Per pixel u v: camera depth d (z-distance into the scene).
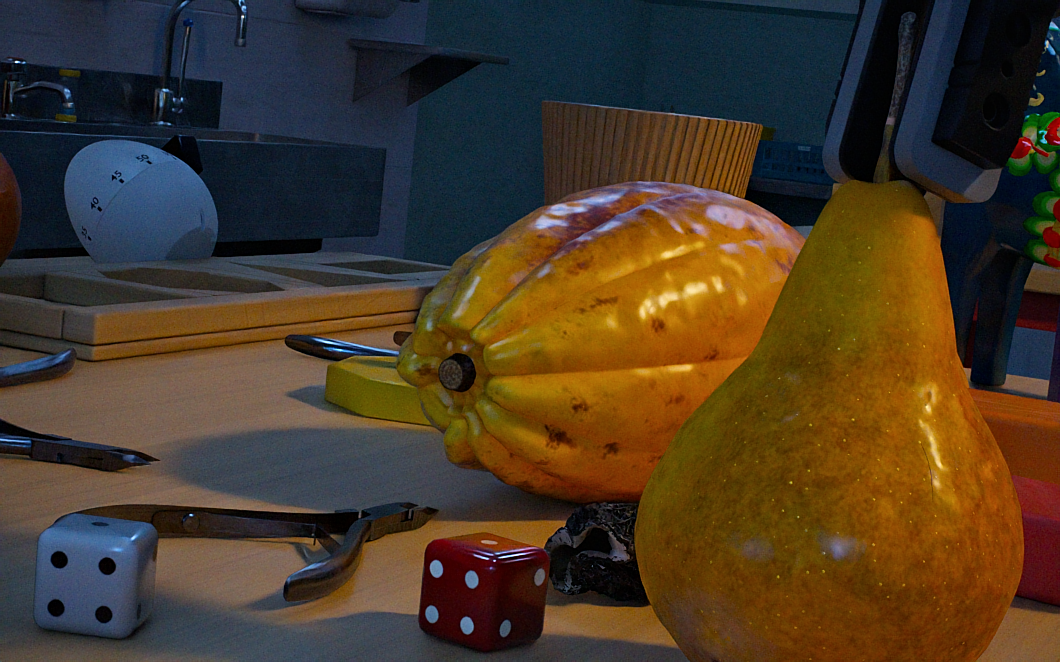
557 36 5.895
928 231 0.365
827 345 0.359
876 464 0.347
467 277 0.520
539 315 0.511
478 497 0.555
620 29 6.339
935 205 2.274
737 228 0.552
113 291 0.825
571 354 0.507
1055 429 0.577
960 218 0.912
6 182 0.846
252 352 0.795
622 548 0.440
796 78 6.383
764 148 5.926
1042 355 4.944
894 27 0.381
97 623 0.376
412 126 5.138
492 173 5.621
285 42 4.512
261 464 0.568
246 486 0.535
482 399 0.510
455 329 0.512
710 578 0.350
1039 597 0.493
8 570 0.420
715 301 0.530
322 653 0.386
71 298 0.834
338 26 4.719
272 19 4.447
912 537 0.343
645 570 0.369
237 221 3.609
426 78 5.056
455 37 5.287
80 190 0.965
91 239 0.962
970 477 0.354
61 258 1.083
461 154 5.423
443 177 5.344
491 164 5.607
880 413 0.351
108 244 0.956
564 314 0.511
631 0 6.389
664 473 0.368
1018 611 0.483
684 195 0.557
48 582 0.376
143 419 0.619
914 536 0.343
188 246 0.965
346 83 4.794
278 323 0.839
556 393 0.507
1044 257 0.894
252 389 0.702
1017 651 0.443
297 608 0.417
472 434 0.512
